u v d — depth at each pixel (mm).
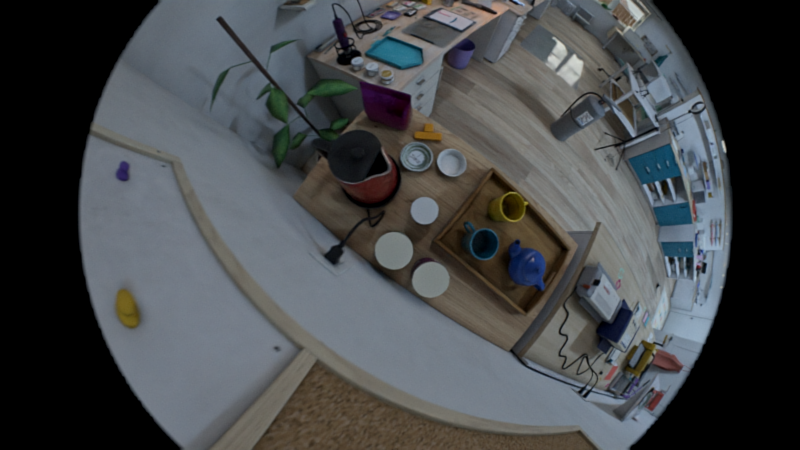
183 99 350
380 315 322
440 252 592
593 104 917
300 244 356
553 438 99
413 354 258
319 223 591
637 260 1406
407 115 526
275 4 381
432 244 594
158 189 102
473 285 583
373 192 477
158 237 78
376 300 373
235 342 86
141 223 62
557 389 361
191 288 85
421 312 475
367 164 388
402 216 601
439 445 89
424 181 609
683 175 588
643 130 1141
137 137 82
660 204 1202
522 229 587
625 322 382
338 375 127
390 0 814
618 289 531
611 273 538
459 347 387
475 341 495
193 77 331
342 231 598
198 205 154
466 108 1533
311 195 607
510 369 397
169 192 120
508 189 591
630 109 1248
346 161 386
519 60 1596
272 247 265
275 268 227
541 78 1578
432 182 608
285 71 752
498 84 1559
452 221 549
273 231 312
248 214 283
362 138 391
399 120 548
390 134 621
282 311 149
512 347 600
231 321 99
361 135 392
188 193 147
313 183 610
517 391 274
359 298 332
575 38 1704
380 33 776
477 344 477
